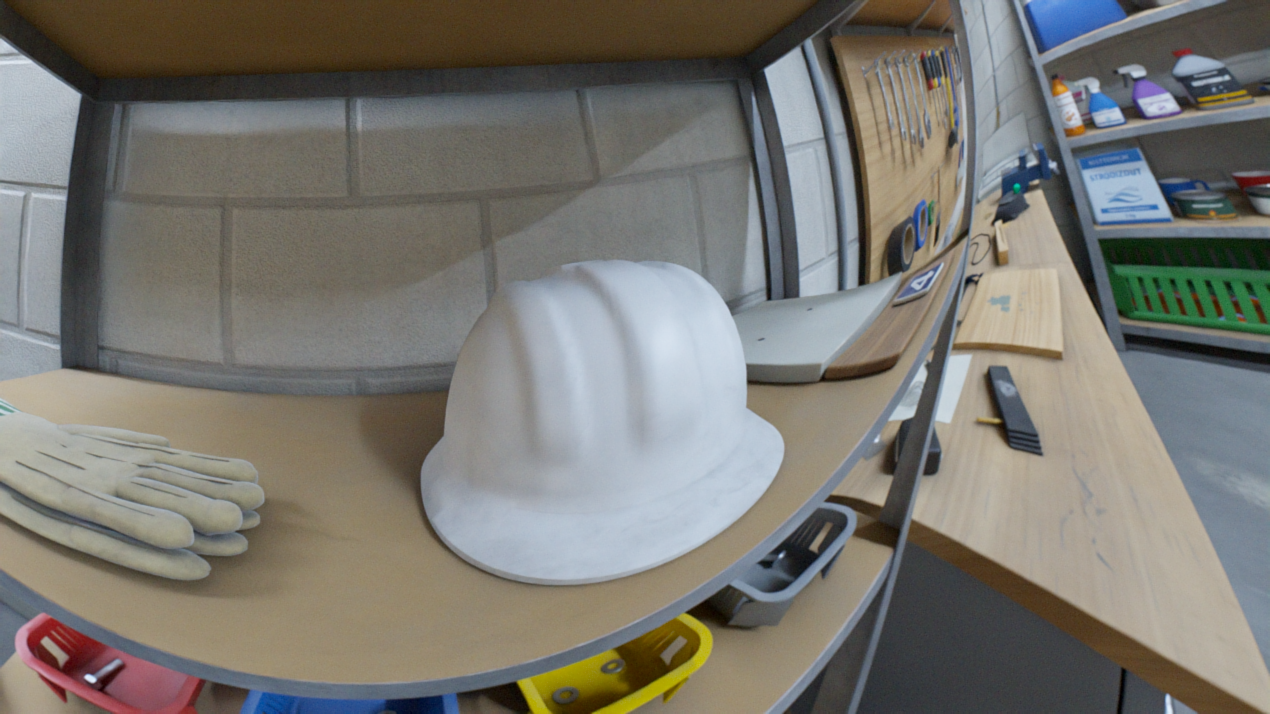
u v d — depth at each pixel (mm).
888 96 498
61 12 400
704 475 110
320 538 150
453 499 168
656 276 194
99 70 535
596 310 191
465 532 139
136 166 537
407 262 491
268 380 438
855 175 487
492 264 487
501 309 240
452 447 203
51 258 486
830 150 503
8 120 561
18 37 395
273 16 431
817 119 535
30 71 592
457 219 509
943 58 470
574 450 142
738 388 137
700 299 182
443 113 561
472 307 468
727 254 469
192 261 492
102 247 495
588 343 176
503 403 183
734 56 555
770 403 168
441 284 480
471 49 511
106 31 442
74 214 486
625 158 530
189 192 525
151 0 393
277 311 470
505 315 229
